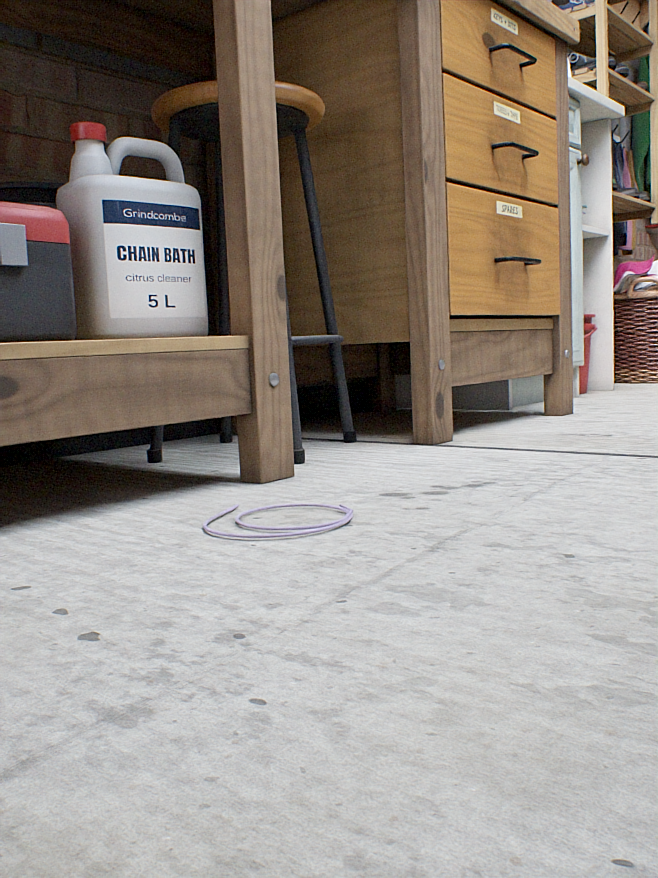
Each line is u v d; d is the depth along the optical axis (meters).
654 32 3.153
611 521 0.804
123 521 0.917
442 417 1.474
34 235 0.930
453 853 0.294
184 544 0.793
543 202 1.769
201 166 1.781
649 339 2.859
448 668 0.462
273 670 0.472
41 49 1.477
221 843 0.307
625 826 0.304
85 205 1.032
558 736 0.377
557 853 0.291
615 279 2.969
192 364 1.033
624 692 0.420
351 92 1.545
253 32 1.076
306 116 1.390
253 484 1.128
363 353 2.148
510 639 0.502
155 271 1.081
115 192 1.037
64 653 0.513
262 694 0.439
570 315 1.884
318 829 0.313
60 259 0.959
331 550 0.743
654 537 0.733
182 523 0.891
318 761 0.365
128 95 1.627
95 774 0.362
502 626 0.526
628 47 3.187
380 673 0.460
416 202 1.417
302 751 0.375
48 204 1.173
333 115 1.579
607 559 0.669
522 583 0.616
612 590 0.588
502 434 1.574
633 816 0.310
